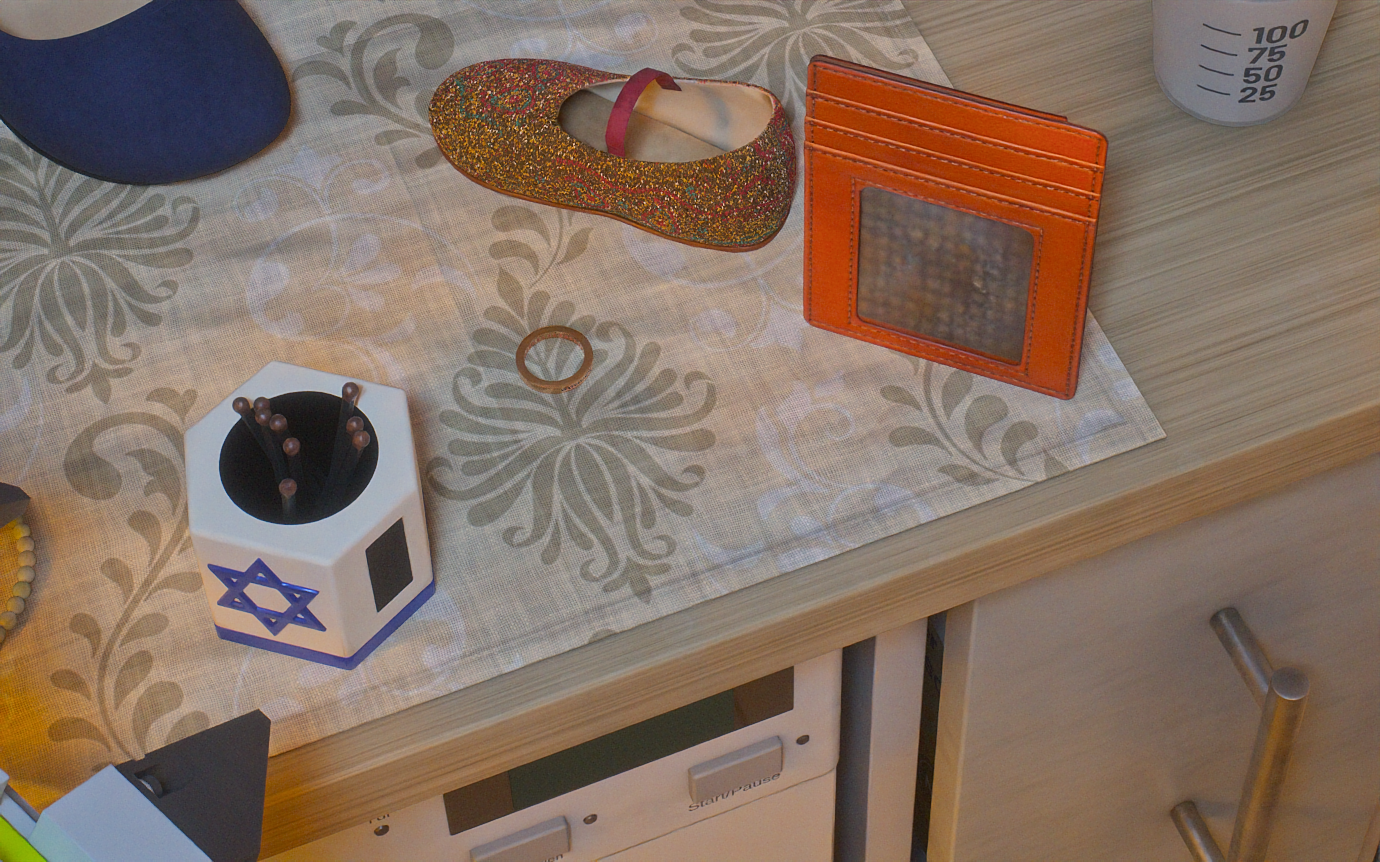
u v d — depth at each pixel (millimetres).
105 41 841
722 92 838
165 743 728
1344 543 902
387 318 819
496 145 839
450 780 744
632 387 801
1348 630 948
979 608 839
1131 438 787
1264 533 876
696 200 812
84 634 750
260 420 717
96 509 777
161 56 837
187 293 827
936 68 881
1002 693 883
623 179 820
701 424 792
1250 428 790
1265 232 837
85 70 839
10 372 808
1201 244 834
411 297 824
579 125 863
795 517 771
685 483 779
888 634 876
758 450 786
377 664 743
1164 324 815
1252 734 977
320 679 740
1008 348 788
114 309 823
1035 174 731
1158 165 855
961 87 878
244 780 610
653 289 825
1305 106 870
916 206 759
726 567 761
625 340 812
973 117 726
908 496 775
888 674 894
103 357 811
